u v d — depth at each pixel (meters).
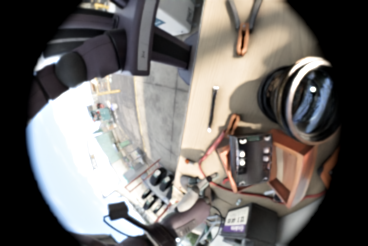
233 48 0.136
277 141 0.107
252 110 0.163
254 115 0.164
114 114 5.179
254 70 0.132
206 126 0.251
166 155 2.397
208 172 0.322
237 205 0.293
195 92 0.231
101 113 4.802
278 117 0.072
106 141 7.024
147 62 0.240
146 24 0.161
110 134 7.217
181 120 1.517
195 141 0.301
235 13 0.086
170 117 1.664
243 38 0.116
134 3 0.106
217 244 0.347
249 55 0.125
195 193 0.139
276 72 0.094
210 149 0.249
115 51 0.175
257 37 0.099
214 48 0.158
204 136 0.269
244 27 0.094
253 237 0.117
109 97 4.717
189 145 0.328
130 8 0.120
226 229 0.229
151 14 0.149
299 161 0.060
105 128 17.748
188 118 0.281
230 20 0.109
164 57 0.558
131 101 2.544
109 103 5.063
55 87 0.085
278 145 0.103
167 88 1.431
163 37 0.455
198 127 0.270
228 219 0.277
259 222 0.158
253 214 0.191
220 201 0.354
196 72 0.207
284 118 0.063
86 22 0.094
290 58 0.078
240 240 0.140
